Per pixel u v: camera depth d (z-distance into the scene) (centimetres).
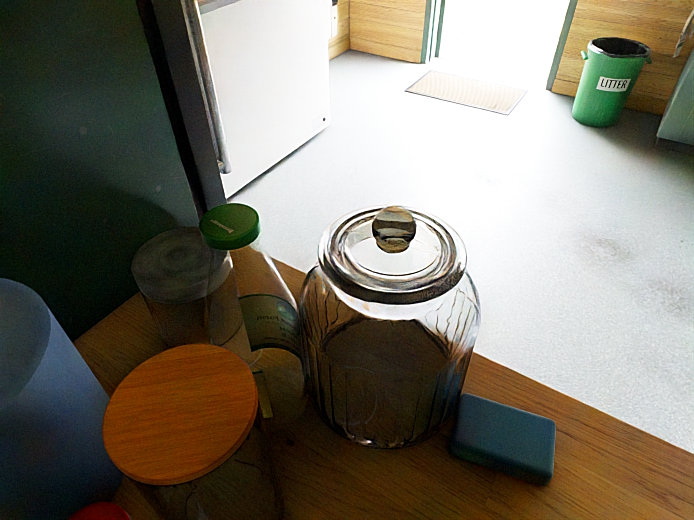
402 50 364.4
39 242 57.6
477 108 305.2
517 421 48.8
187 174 75.3
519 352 166.0
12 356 35.6
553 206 227.8
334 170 254.2
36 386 34.9
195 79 68.4
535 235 212.2
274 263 71.0
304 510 45.5
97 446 43.1
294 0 219.2
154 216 71.2
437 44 362.1
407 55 364.6
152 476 28.3
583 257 201.2
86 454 41.6
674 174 246.3
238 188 234.5
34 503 37.7
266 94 226.6
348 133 284.0
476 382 55.5
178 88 66.5
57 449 38.0
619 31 282.4
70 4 50.8
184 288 51.0
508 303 182.8
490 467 47.5
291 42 228.1
